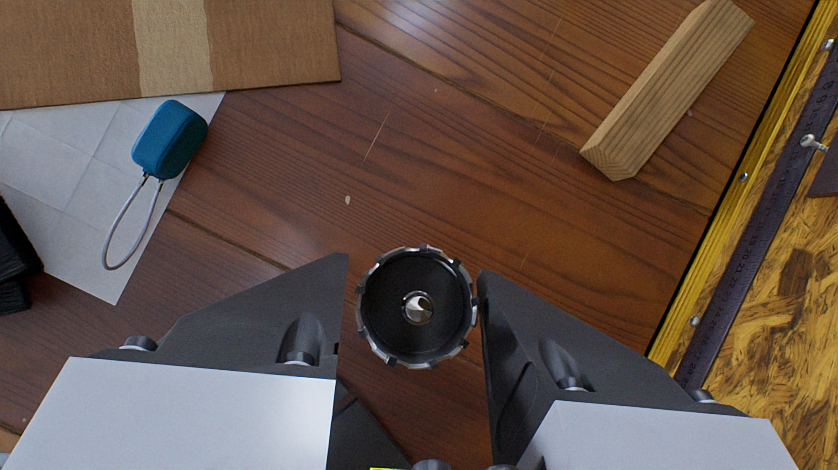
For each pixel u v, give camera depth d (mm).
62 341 358
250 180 366
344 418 359
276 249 367
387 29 372
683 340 353
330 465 358
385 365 371
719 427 95
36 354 357
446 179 374
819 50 363
